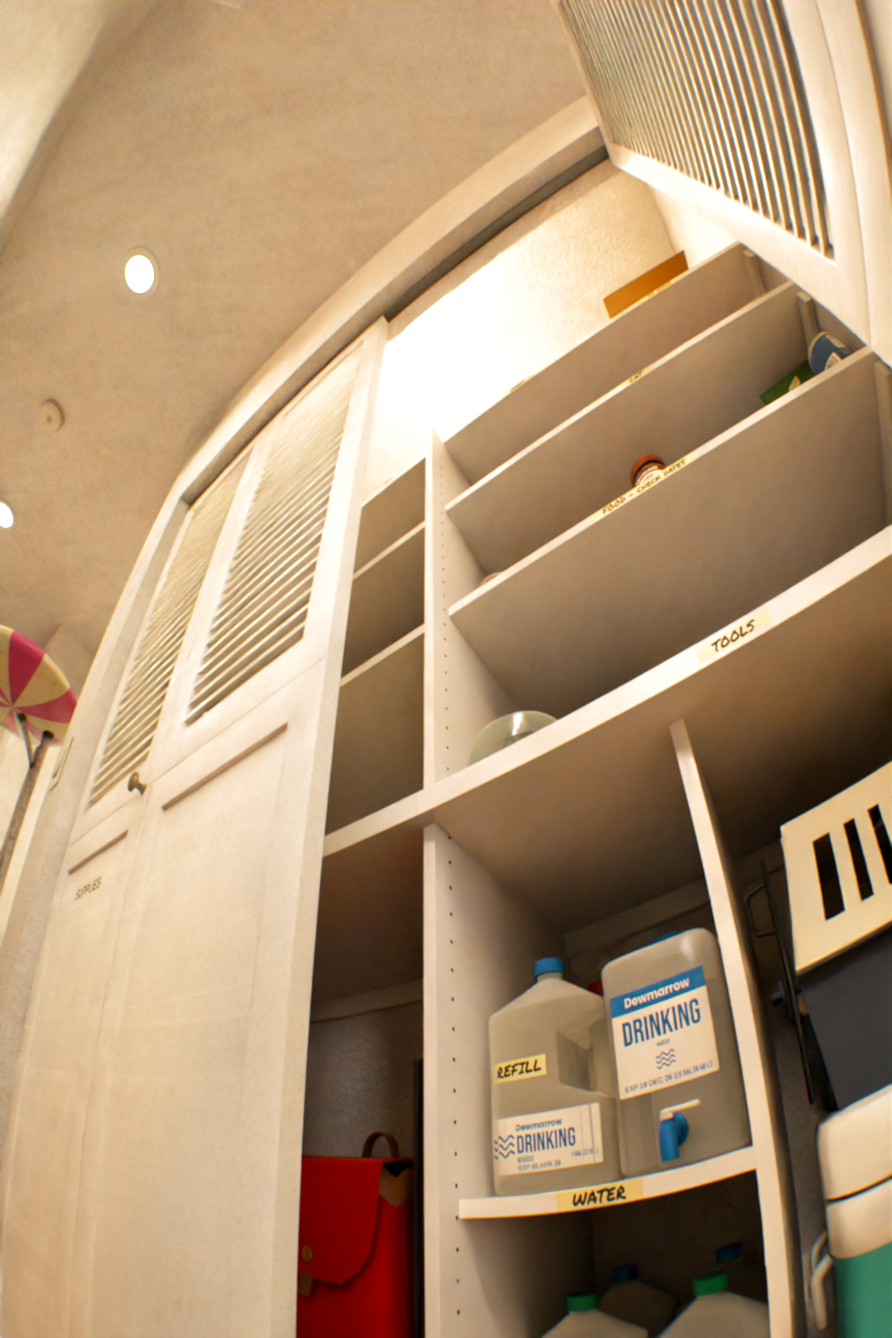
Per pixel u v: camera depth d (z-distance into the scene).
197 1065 0.491
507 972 0.790
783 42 0.321
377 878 0.865
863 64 0.233
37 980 0.854
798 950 0.470
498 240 1.310
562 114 1.418
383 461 2.318
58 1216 0.495
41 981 0.844
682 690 0.605
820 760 0.710
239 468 1.558
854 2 0.198
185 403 2.100
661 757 0.682
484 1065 0.653
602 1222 0.719
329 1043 1.253
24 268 1.626
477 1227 0.514
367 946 1.053
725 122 0.531
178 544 1.606
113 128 1.381
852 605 0.525
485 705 1.065
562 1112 0.528
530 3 1.240
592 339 1.247
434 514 1.177
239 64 1.327
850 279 0.414
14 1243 0.520
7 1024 0.785
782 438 0.810
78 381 1.975
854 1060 0.384
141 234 1.650
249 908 0.562
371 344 1.313
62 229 1.570
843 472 0.838
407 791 1.405
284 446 1.362
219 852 0.651
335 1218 0.544
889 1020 0.376
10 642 1.686
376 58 1.363
